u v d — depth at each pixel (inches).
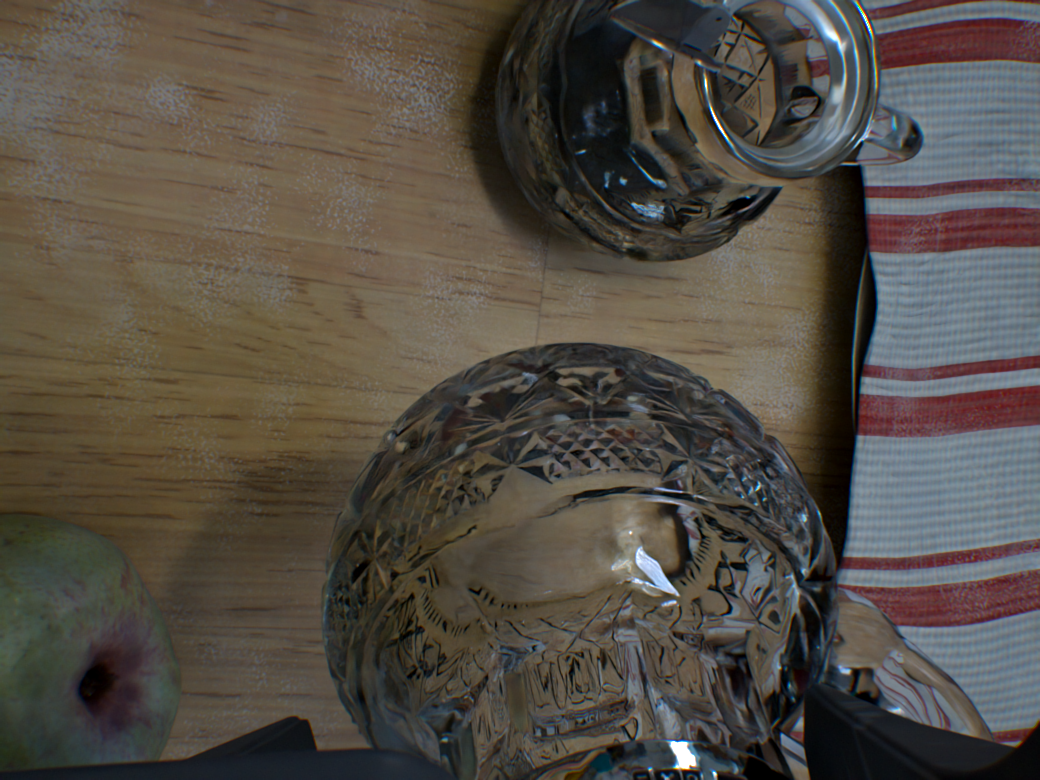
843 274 16.34
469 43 14.23
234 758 2.59
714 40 11.62
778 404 16.08
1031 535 16.34
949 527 16.09
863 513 15.37
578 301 14.93
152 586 13.27
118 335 12.99
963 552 16.11
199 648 13.49
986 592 16.14
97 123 12.79
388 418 14.13
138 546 13.19
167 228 13.11
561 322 14.87
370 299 13.97
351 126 13.78
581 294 14.94
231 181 13.33
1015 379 16.21
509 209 14.53
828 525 16.48
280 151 13.50
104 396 12.97
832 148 12.07
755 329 15.88
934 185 15.61
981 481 16.24
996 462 16.27
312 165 13.64
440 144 14.17
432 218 14.19
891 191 15.31
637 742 6.47
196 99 13.14
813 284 16.17
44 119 12.60
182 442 13.30
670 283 15.39
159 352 13.15
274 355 13.61
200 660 13.51
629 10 11.17
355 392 13.97
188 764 2.59
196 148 13.17
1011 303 16.14
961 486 16.17
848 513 15.35
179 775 2.57
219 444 13.44
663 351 15.41
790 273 16.03
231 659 13.63
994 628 16.13
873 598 15.60
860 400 15.30
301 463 13.79
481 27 14.27
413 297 14.16
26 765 10.17
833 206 16.21
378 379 14.06
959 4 15.61
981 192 15.95
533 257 14.68
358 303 13.92
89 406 12.92
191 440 13.33
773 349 16.00
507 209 14.52
